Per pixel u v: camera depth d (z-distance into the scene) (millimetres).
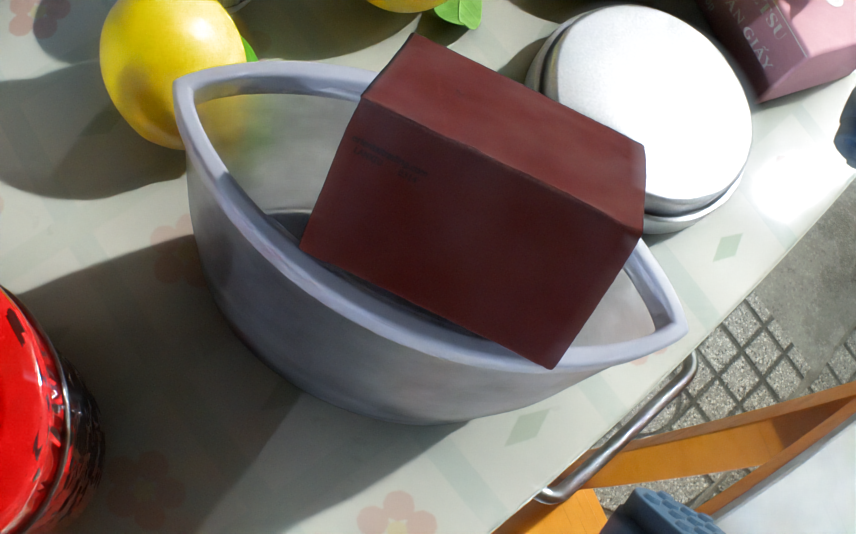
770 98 460
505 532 889
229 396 325
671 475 705
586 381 368
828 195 450
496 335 215
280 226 227
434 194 199
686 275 403
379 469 329
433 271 210
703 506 412
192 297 337
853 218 1492
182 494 304
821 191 450
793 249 1421
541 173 195
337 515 317
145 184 350
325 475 323
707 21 473
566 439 355
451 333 222
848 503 384
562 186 194
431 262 209
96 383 312
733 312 1336
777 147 453
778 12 417
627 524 105
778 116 462
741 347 1314
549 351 214
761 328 1338
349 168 201
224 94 242
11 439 188
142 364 320
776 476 386
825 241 1450
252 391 329
